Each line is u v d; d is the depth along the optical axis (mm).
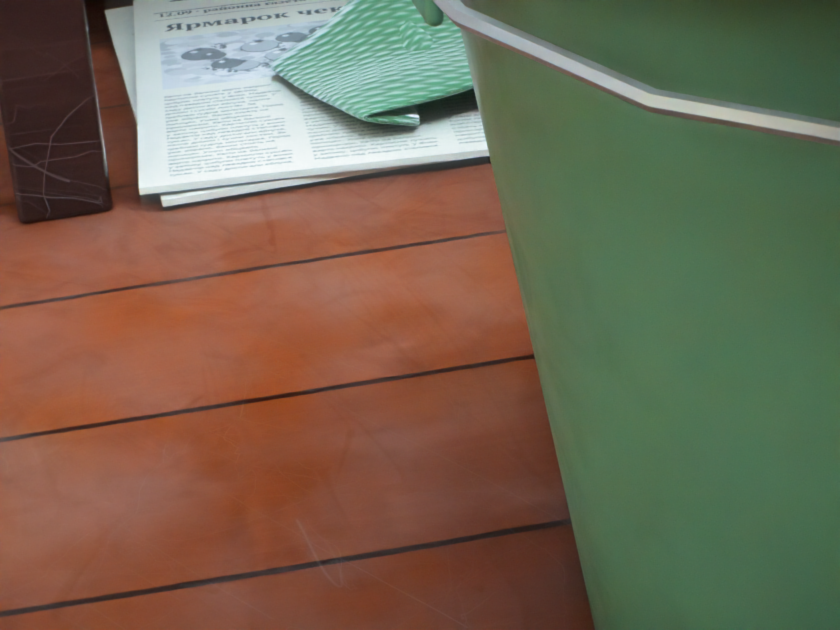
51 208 868
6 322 781
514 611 576
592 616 550
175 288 796
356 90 913
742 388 436
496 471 648
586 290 456
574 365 477
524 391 695
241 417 695
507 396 693
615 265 443
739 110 381
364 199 862
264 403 703
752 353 429
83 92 851
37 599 602
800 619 462
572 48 420
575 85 425
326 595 592
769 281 418
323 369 723
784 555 454
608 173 430
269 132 918
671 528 473
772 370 429
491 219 831
